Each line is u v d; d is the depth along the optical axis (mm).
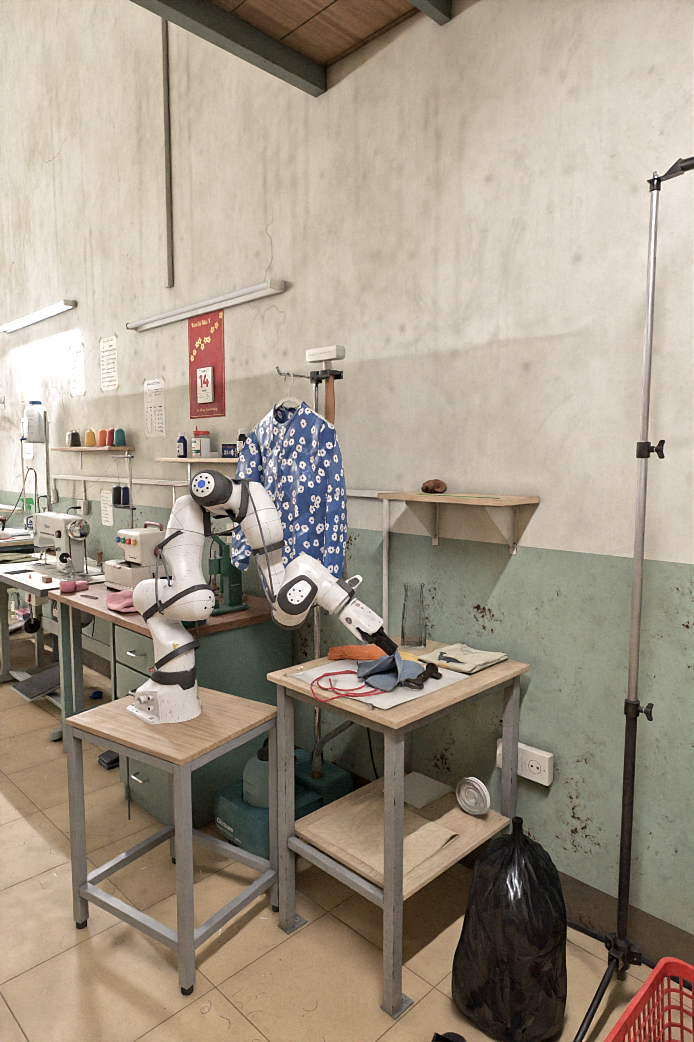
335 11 2095
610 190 1713
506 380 1966
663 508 1673
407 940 1861
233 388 2944
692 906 1688
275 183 2648
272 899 1976
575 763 1892
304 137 2511
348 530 2486
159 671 1832
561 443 1856
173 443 3339
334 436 2075
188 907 1649
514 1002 1500
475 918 1549
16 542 4110
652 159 1635
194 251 3089
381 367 2314
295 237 2585
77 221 3947
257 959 1790
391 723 1512
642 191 1657
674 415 1639
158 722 1816
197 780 2399
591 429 1792
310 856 1795
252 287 2679
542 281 1864
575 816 1903
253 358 2826
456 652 1975
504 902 1497
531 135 1858
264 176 2693
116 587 2936
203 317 3070
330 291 2468
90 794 2665
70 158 3957
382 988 1693
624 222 1693
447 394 2122
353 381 2415
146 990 1685
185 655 1838
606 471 1770
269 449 2245
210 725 1807
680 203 1597
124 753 1722
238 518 1802
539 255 1865
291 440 2161
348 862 1733
